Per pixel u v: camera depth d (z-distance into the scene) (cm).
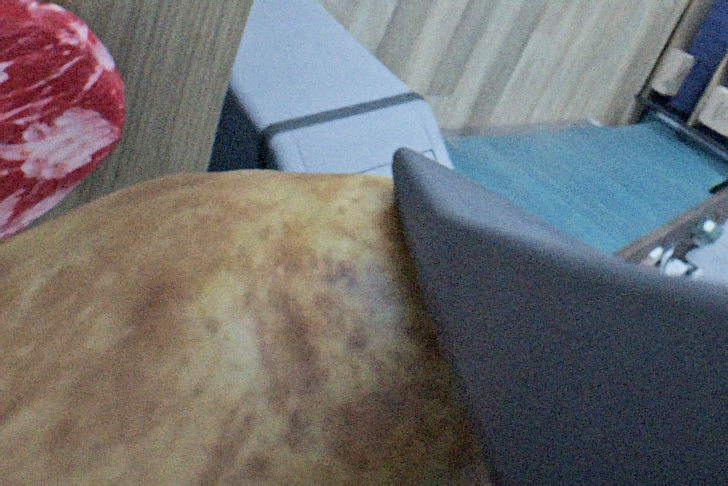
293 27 111.5
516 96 260.2
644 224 223.9
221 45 25.2
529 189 206.3
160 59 22.2
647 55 365.3
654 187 270.9
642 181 271.3
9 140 16.7
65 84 17.4
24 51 16.0
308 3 123.6
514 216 6.4
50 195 18.6
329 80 100.2
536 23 246.4
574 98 309.3
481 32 218.2
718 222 344.0
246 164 86.1
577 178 238.0
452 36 205.2
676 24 381.4
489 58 230.0
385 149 94.4
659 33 364.6
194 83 24.4
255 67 93.2
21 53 16.0
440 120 221.2
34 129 17.2
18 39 15.8
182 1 22.3
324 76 100.7
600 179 249.1
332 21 120.8
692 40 403.8
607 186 245.1
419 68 197.8
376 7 169.0
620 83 351.0
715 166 360.5
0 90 15.9
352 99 98.0
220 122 91.9
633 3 314.1
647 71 378.2
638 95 379.2
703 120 368.0
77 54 17.5
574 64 291.4
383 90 104.8
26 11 16.0
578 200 217.6
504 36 231.7
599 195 231.6
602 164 268.2
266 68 94.5
